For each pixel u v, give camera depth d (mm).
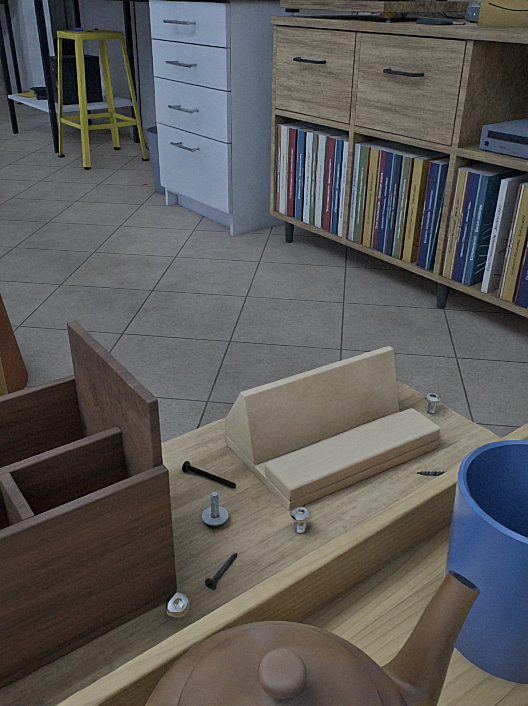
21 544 306
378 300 2092
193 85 2496
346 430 522
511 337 1881
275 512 452
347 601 376
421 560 403
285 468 462
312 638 240
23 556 310
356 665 233
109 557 343
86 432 432
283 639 237
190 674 230
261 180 2593
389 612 369
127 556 350
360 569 381
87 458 365
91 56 3883
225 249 2481
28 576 316
